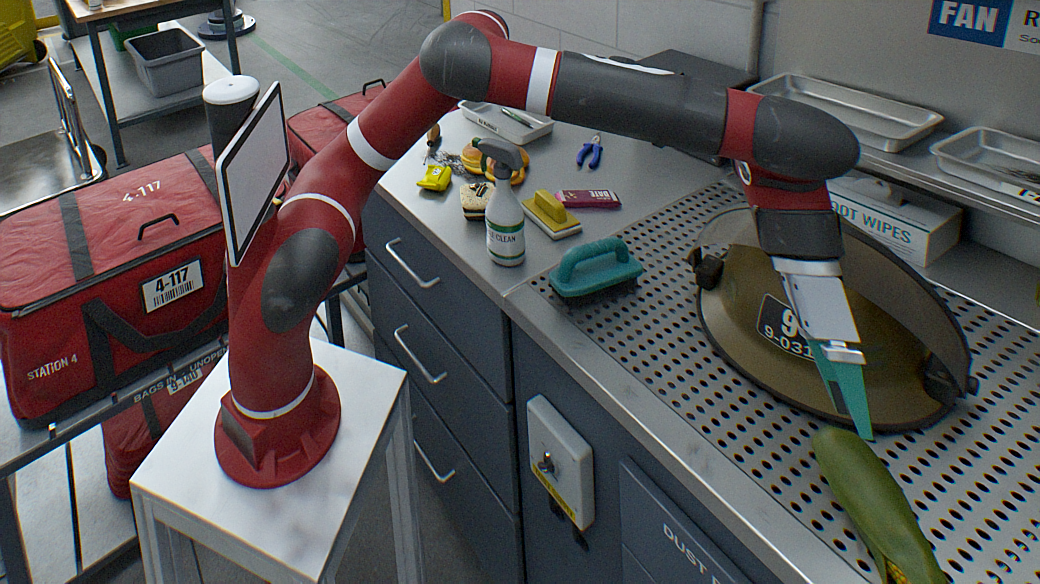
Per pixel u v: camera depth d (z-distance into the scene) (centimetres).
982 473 87.4
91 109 415.5
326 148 116.1
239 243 89.7
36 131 394.3
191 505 102.1
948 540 81.0
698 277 112.5
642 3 172.0
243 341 99.8
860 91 130.6
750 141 75.4
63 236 164.3
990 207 104.9
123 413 180.8
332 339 186.3
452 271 131.2
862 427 77.7
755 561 86.5
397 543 127.2
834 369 78.7
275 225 100.4
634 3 174.1
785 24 138.7
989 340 110.2
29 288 149.3
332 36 501.0
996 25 112.8
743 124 75.6
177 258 157.6
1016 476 87.2
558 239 127.2
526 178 146.7
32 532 171.1
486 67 83.8
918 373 95.9
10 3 472.8
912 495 85.0
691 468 87.6
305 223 99.7
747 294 100.7
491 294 118.1
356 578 161.8
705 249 122.9
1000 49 113.2
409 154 160.0
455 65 85.3
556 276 112.0
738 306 102.1
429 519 171.3
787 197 84.0
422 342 151.3
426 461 153.9
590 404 106.2
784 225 83.9
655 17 169.6
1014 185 103.6
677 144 78.3
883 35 125.3
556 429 111.0
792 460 88.4
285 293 95.3
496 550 142.3
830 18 131.6
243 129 91.7
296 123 208.7
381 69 431.8
